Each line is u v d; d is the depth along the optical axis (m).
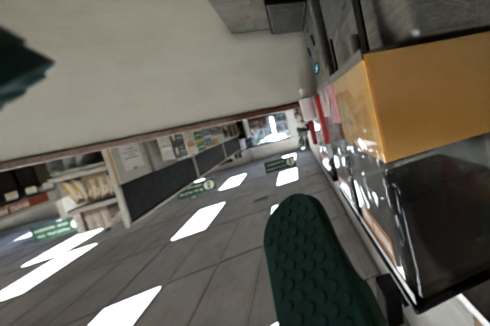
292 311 0.059
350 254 2.430
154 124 0.705
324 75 0.594
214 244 3.330
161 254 3.442
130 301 2.572
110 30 0.674
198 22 0.729
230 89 0.757
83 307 2.702
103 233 4.993
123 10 0.681
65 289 3.176
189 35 0.724
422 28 0.211
